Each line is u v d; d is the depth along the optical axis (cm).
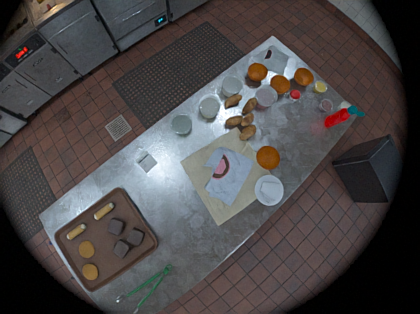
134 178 92.4
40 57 149.3
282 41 230.2
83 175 179.2
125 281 76.8
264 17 243.7
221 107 104.3
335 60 221.6
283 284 146.0
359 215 163.1
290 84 108.7
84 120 198.0
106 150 187.3
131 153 96.4
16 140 190.8
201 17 243.5
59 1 142.4
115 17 169.5
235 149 96.6
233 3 252.4
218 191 88.1
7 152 186.1
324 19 245.0
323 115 102.3
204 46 227.6
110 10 159.7
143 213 87.1
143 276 77.8
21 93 159.0
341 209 165.8
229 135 99.0
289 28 237.6
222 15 244.5
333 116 93.6
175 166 94.1
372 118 196.0
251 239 160.1
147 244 82.2
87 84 212.4
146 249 81.4
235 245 82.2
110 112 200.6
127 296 72.1
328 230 160.1
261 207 87.5
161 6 195.4
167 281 77.2
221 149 93.1
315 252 154.1
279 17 244.1
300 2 255.4
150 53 225.1
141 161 95.0
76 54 174.5
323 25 240.9
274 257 154.4
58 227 84.1
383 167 131.3
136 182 91.7
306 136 98.5
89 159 184.3
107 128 194.8
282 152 95.9
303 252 154.7
